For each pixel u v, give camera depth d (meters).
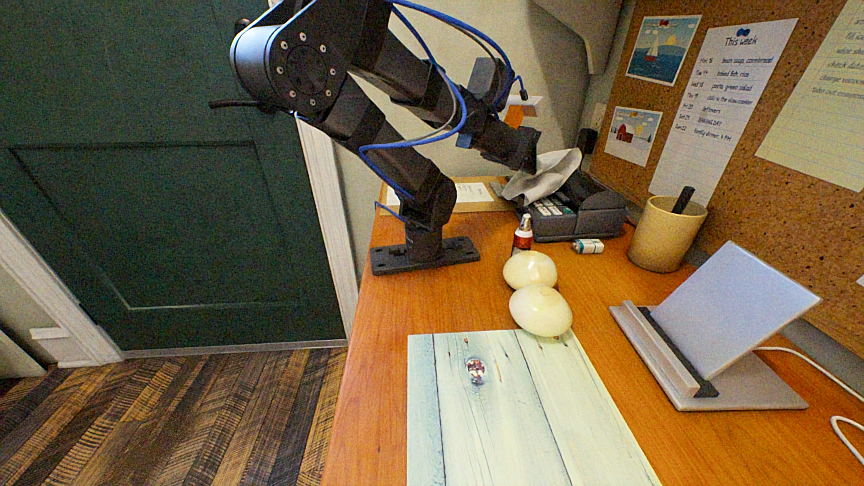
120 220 0.970
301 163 0.901
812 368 0.363
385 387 0.343
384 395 0.335
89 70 0.745
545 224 0.569
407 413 0.317
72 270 1.043
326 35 0.264
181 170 0.900
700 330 0.347
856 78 0.319
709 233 0.487
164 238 1.015
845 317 0.335
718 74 0.462
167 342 1.257
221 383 1.192
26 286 1.027
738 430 0.304
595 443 0.293
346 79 0.298
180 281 1.112
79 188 0.908
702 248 0.502
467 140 0.523
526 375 0.354
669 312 0.386
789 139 0.378
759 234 0.416
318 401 1.132
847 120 0.327
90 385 1.185
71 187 0.905
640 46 0.616
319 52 0.265
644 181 0.621
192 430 1.045
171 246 1.033
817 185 0.355
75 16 0.690
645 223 0.504
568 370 0.360
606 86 0.759
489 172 0.951
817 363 0.369
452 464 0.279
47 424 1.062
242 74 0.275
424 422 0.310
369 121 0.332
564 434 0.300
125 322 1.184
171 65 0.751
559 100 0.851
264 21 0.284
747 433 0.302
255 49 0.250
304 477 0.931
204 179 0.918
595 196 0.552
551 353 0.380
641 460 0.281
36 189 0.893
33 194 0.896
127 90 0.773
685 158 0.524
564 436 0.299
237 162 0.898
